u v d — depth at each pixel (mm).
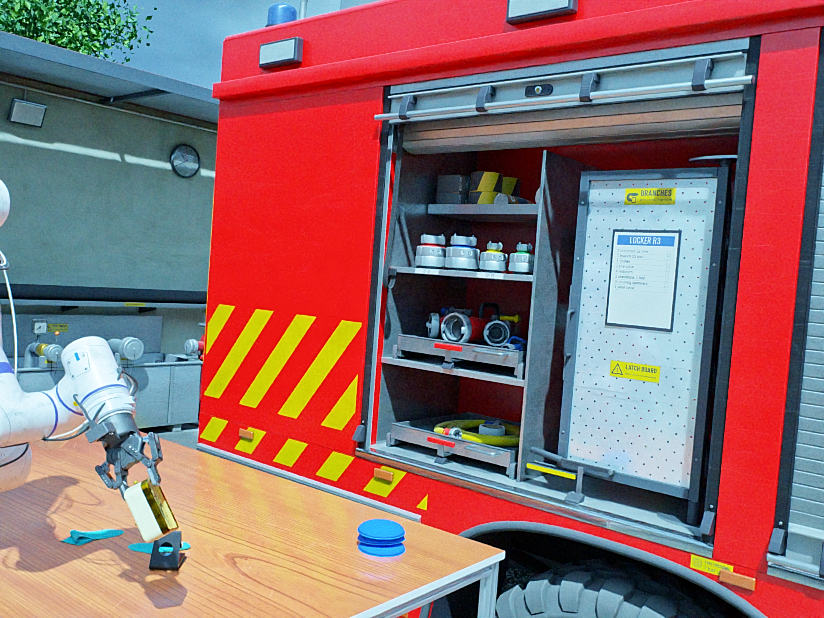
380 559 1982
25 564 1784
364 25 2920
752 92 2029
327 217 3035
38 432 1576
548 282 2609
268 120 3273
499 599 2575
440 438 2808
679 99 2226
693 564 2101
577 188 2706
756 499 2000
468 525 2582
